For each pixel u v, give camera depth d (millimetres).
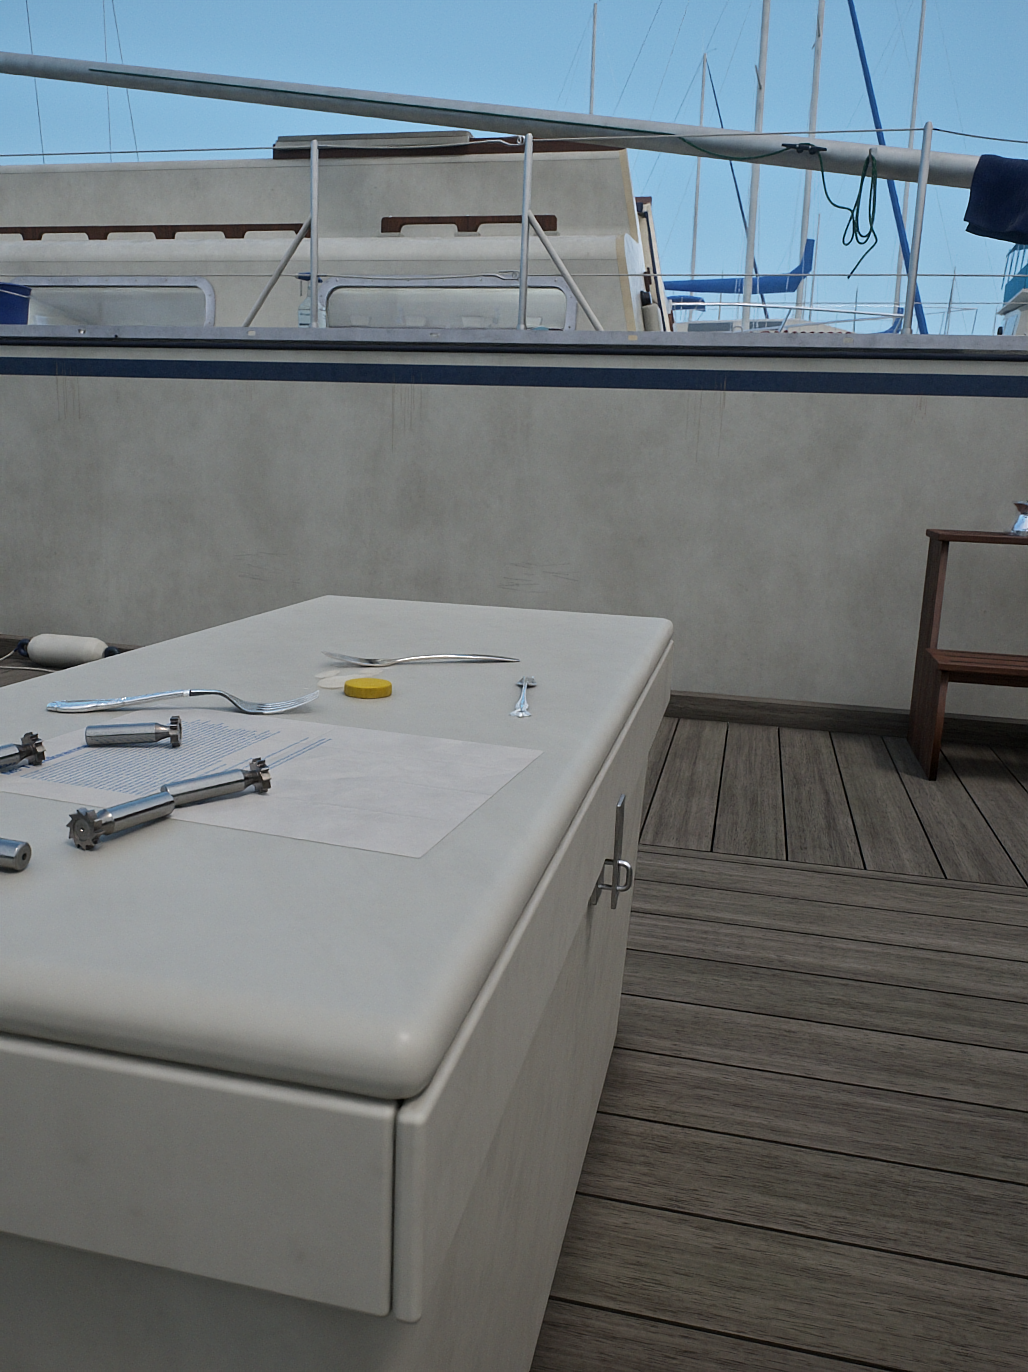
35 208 4796
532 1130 706
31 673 3475
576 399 3288
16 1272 426
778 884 1936
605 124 3805
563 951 628
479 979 415
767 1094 1281
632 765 949
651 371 3222
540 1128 745
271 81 4453
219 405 3559
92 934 411
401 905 448
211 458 3600
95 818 495
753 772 2652
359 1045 353
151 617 3762
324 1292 372
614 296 3616
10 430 3755
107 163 4716
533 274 3306
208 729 718
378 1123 354
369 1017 360
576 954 829
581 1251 1013
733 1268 999
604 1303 952
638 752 996
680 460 3250
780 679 3301
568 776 649
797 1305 958
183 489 3644
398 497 3475
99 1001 374
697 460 3239
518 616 1306
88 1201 389
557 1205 925
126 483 3689
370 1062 352
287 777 619
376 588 3550
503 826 550
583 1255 1008
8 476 3790
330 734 718
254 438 3552
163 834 520
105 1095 378
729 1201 1091
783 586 3248
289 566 3607
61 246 4101
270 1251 374
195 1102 370
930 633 2791
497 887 475
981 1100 1286
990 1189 1125
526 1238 745
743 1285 979
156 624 3762
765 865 2027
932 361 3041
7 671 3492
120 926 418
